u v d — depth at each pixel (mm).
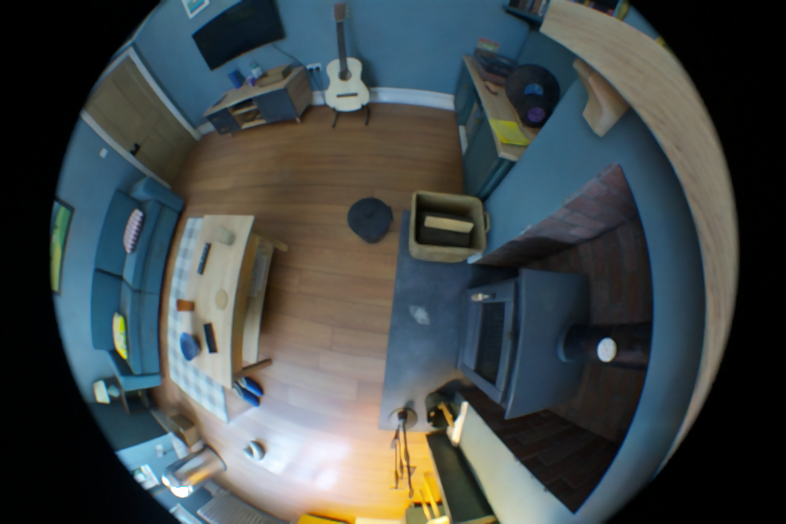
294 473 675
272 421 818
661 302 97
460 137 1412
